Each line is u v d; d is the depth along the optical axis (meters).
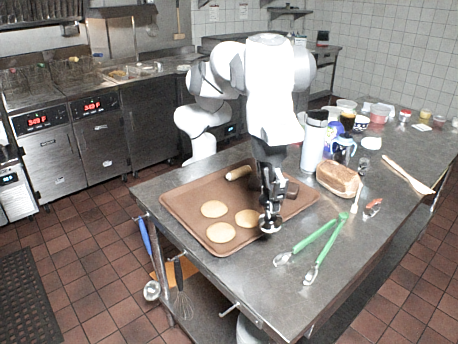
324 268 0.767
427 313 1.556
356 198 0.941
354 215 0.952
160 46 3.176
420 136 1.493
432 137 1.486
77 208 2.376
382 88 3.968
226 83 0.953
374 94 4.088
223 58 0.783
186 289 1.420
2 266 1.815
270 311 0.661
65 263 1.875
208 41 3.193
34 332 1.446
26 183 1.992
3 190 1.899
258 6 3.837
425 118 1.719
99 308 1.604
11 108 1.802
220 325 1.257
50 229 2.150
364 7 3.756
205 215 0.941
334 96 4.594
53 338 1.431
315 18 4.370
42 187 2.120
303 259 0.796
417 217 1.866
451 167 1.737
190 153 3.204
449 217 2.275
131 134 2.465
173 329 1.514
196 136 1.295
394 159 1.275
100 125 2.253
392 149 1.358
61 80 2.347
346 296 0.884
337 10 4.060
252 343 1.091
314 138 1.079
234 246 0.834
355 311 1.302
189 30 3.326
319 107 4.479
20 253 1.922
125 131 2.441
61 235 2.105
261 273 0.757
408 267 1.852
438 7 3.108
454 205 2.412
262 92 0.519
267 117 0.536
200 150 1.339
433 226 2.189
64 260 1.897
